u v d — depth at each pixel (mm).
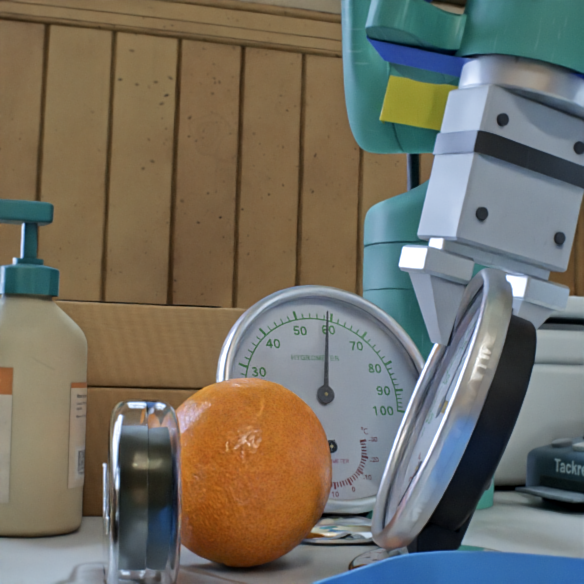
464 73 533
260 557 497
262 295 1726
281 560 538
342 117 1784
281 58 1755
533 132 520
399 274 750
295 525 493
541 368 873
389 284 754
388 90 759
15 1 1619
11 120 1615
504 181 515
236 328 615
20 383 574
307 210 1756
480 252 526
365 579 376
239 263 1716
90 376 679
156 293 1672
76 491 594
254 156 1733
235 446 483
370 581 379
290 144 1753
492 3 515
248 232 1723
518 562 411
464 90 528
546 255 527
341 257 1771
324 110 1774
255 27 1737
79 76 1651
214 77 1718
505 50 507
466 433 436
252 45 1737
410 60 558
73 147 1643
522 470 862
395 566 397
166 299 1677
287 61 1758
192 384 695
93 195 1649
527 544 604
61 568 496
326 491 506
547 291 536
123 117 1669
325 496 506
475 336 445
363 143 798
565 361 881
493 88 510
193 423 495
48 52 1638
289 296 636
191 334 696
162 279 1676
